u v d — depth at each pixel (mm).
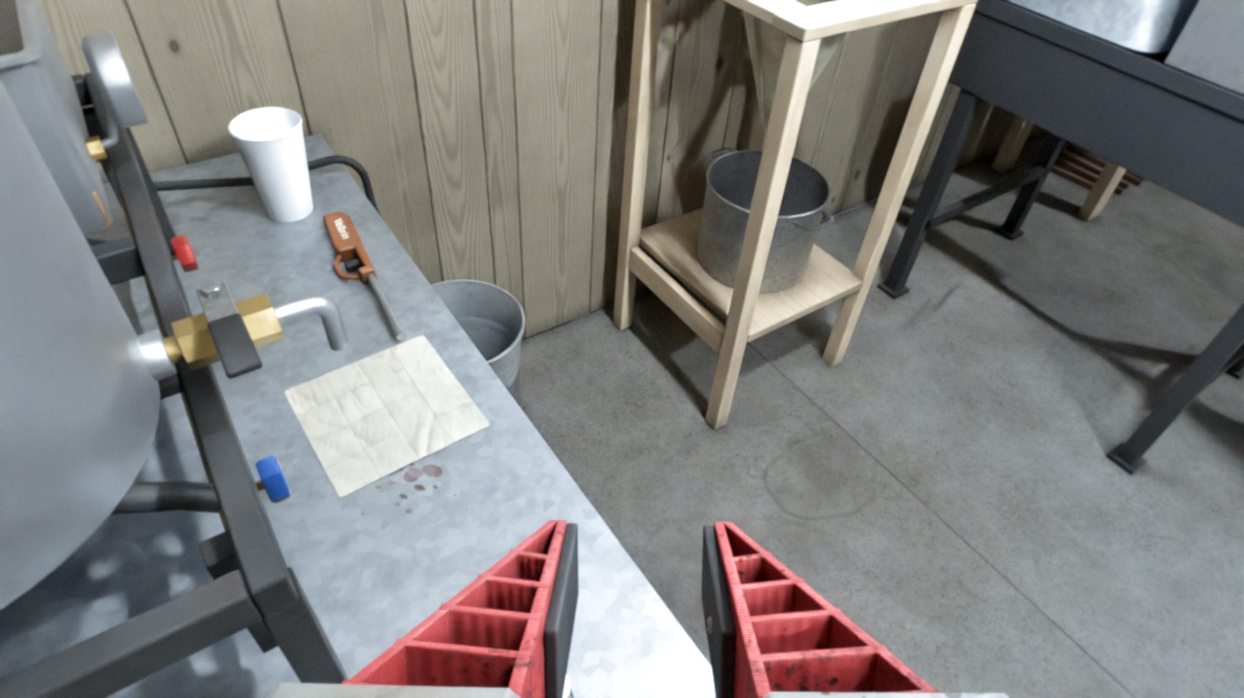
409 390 801
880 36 1903
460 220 1481
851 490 1546
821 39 1235
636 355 1799
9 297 320
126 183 643
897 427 1683
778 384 1759
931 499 1541
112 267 578
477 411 787
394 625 612
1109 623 1358
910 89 2133
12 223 321
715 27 1560
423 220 1430
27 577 362
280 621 412
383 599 628
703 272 1605
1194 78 1266
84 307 374
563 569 114
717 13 1539
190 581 627
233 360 418
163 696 558
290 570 422
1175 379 1863
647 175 1716
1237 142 1249
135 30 974
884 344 1888
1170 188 1362
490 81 1329
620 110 1548
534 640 91
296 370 813
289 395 786
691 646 616
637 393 1708
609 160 1617
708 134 1751
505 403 799
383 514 689
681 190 1818
